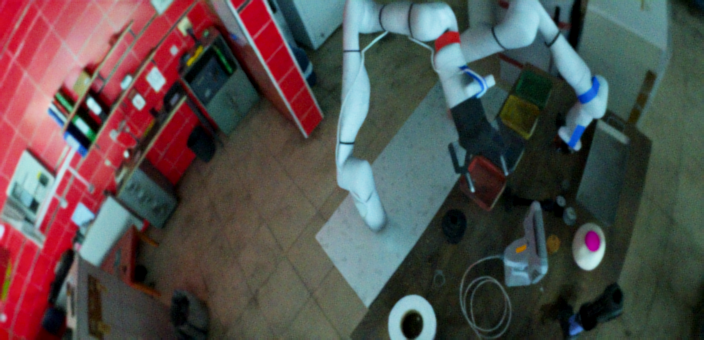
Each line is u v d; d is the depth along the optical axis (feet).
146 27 7.836
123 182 8.174
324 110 9.330
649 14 3.315
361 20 2.628
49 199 6.755
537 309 2.496
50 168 6.578
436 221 3.364
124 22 7.170
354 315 6.057
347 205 4.128
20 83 4.843
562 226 2.731
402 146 4.238
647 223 4.227
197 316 6.834
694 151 4.055
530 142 3.318
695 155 4.009
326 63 10.512
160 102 9.303
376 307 3.167
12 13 3.874
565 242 2.646
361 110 2.852
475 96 1.878
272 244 7.696
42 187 6.287
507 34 2.135
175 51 8.882
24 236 6.135
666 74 5.173
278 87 7.583
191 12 8.832
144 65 7.643
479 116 1.872
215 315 7.315
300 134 9.237
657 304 3.510
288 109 8.309
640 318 3.615
